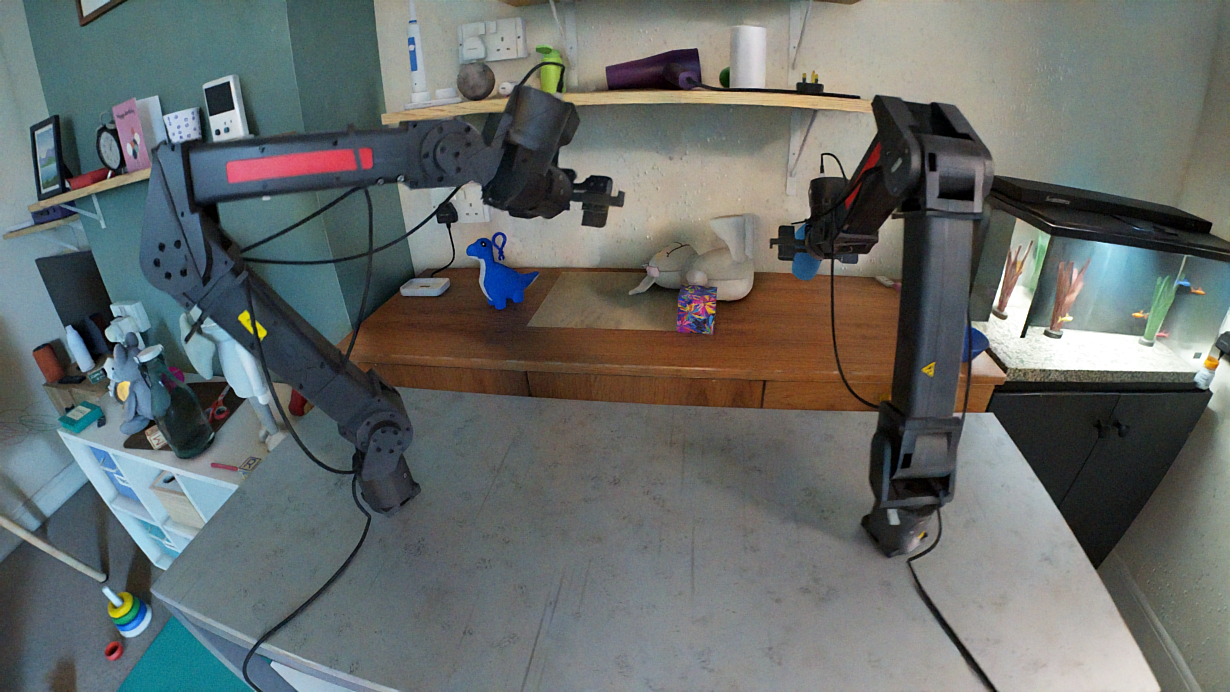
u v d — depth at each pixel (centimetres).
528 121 43.3
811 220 66.3
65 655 82.6
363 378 46.7
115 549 120.1
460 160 40.4
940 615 37.0
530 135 43.5
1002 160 92.2
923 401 40.1
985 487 50.6
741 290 92.3
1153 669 77.3
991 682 30.4
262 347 37.4
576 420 66.2
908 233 40.5
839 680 33.7
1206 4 61.9
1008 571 40.0
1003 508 47.3
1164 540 85.8
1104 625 32.1
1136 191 88.0
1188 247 60.5
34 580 100.2
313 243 89.2
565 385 82.0
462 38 91.3
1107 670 28.3
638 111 99.1
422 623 39.4
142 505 100.4
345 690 95.3
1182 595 76.0
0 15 87.2
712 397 79.9
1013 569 40.1
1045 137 87.5
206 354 68.5
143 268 28.0
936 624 36.7
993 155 92.1
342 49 84.0
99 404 96.9
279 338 38.1
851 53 87.4
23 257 118.4
